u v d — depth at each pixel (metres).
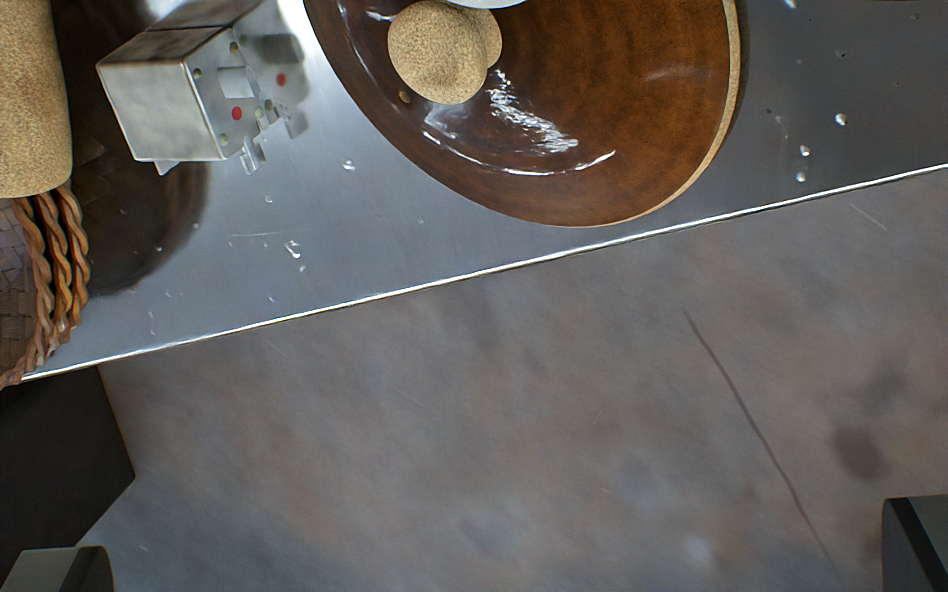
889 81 0.675
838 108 0.691
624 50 0.702
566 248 0.792
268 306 0.908
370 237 0.850
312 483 2.492
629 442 2.156
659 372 2.081
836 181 0.707
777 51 0.693
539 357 2.164
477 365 2.223
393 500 2.423
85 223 0.950
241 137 0.835
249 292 0.911
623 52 0.702
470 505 2.351
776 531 2.106
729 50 0.694
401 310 2.245
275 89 0.835
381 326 2.276
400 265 0.848
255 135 0.841
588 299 2.082
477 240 0.816
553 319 2.124
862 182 0.701
